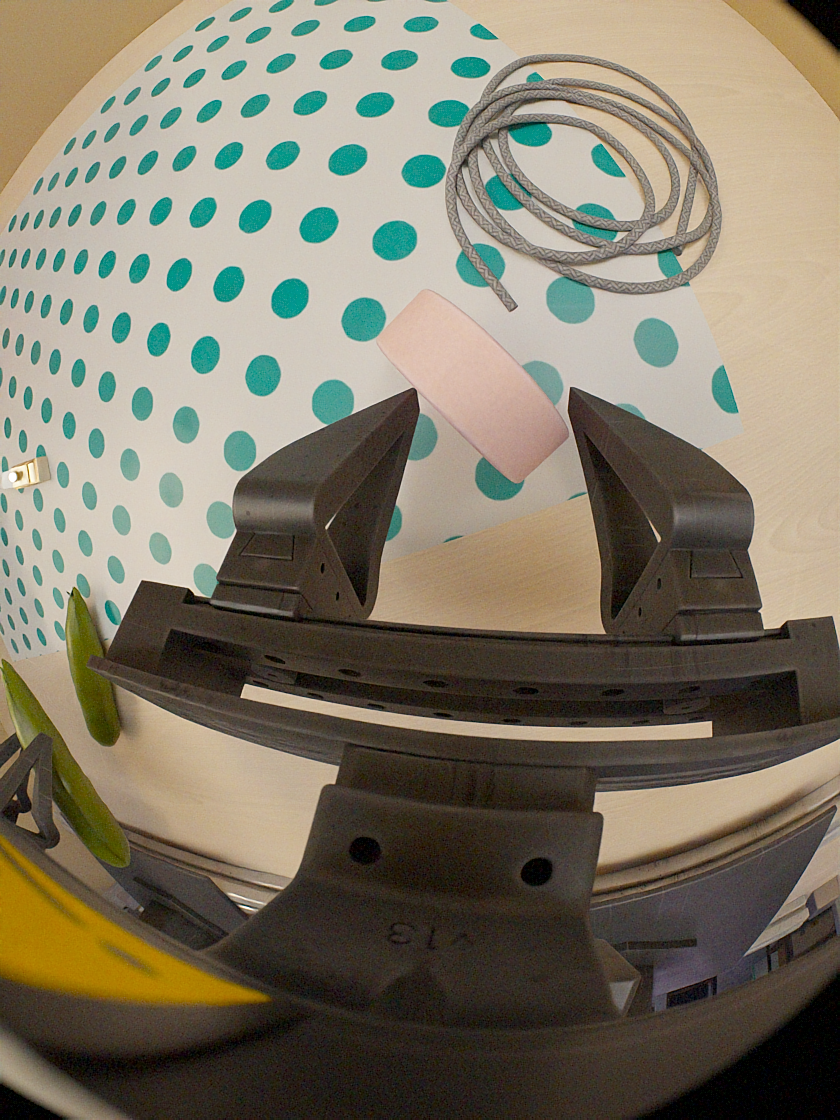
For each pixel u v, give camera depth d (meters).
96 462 0.261
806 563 0.121
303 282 0.184
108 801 0.417
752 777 0.141
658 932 0.132
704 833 0.156
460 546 0.187
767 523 0.129
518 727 0.193
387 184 0.159
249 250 0.190
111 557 0.274
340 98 0.152
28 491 0.310
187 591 0.084
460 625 0.194
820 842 0.077
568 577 0.171
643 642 0.058
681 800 0.162
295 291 0.186
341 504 0.092
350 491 0.096
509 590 0.182
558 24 0.096
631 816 0.176
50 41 0.125
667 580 0.061
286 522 0.083
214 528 0.231
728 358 0.124
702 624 0.052
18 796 0.192
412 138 0.148
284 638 0.072
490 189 0.144
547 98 0.118
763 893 0.095
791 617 0.127
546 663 0.058
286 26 0.144
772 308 0.107
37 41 0.114
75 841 0.576
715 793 0.152
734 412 0.126
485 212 0.148
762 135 0.072
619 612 0.087
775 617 0.132
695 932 0.119
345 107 0.153
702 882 0.118
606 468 0.105
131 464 0.247
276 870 0.306
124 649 0.077
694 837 0.159
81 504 0.277
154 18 0.166
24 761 0.176
